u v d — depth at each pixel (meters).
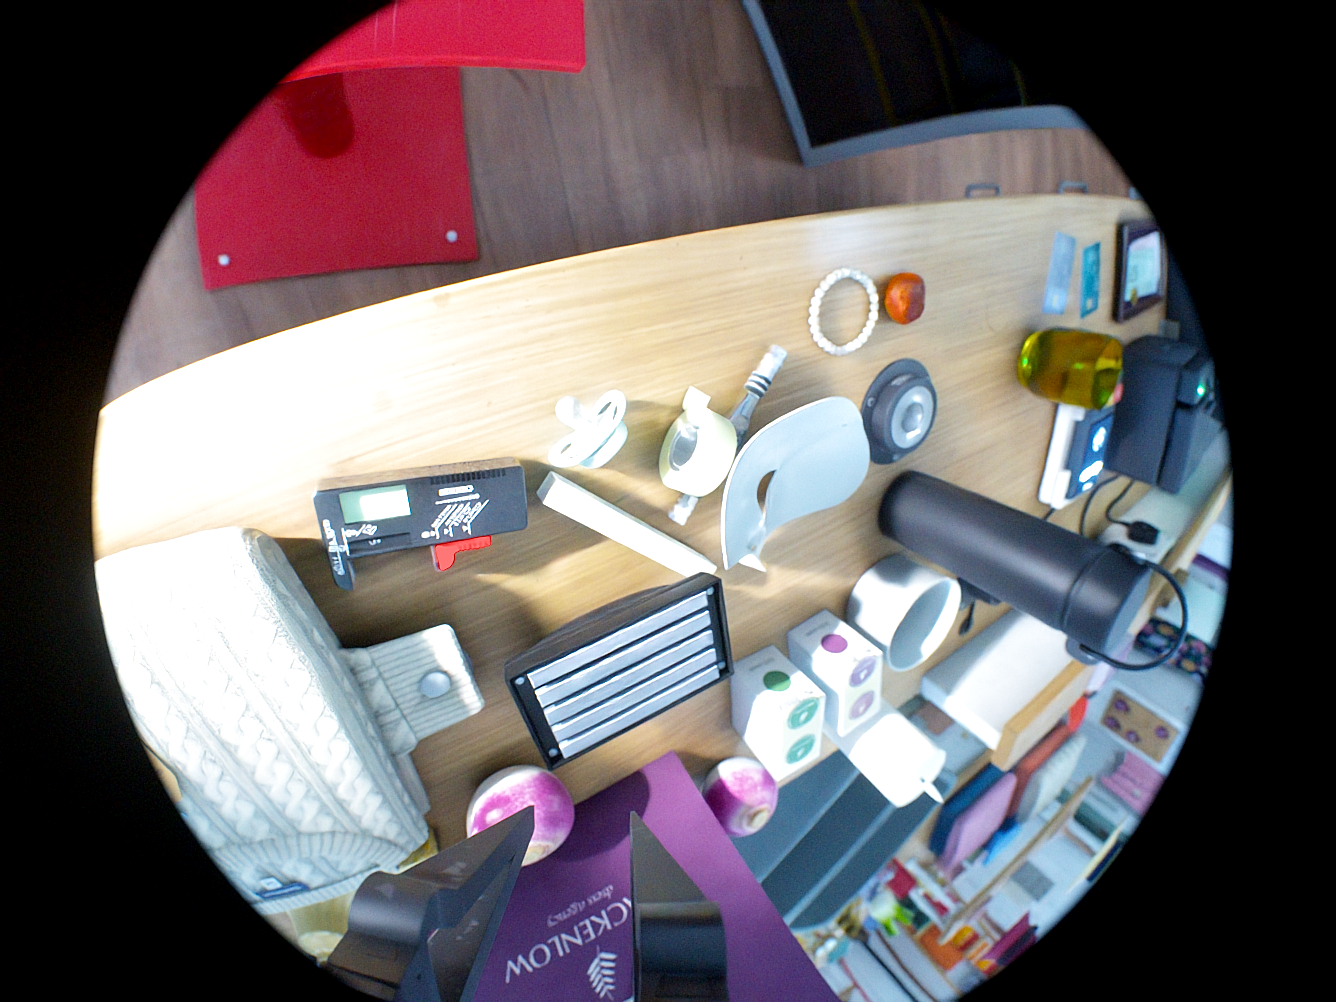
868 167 1.367
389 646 0.272
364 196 0.877
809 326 0.357
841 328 0.371
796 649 0.474
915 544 0.442
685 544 0.381
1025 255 0.443
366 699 0.272
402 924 0.099
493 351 0.268
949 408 0.469
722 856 0.374
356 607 0.284
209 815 0.229
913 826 1.108
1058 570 0.330
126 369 0.777
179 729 0.209
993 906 2.696
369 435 0.255
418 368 0.254
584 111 1.001
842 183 1.349
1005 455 0.552
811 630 0.474
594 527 0.318
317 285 0.907
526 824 0.165
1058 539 0.342
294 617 0.226
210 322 0.838
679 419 0.328
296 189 0.817
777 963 0.302
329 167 0.828
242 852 0.245
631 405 0.317
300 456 0.242
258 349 0.216
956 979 2.365
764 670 0.448
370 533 0.253
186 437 0.213
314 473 0.248
